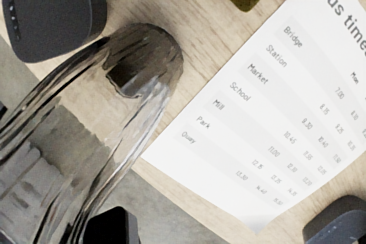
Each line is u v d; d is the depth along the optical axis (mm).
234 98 233
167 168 292
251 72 217
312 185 277
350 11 165
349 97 210
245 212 317
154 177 305
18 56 206
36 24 186
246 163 271
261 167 272
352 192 278
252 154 264
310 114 228
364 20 165
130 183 1703
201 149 270
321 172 264
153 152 282
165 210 1809
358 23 169
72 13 178
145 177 307
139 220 1941
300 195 288
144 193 1737
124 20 208
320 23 180
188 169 288
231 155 268
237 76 221
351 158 248
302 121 234
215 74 224
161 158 285
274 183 282
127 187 1732
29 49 200
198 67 223
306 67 204
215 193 303
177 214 1815
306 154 254
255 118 241
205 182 295
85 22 182
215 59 217
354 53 186
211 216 331
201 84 232
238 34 202
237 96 231
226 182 291
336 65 197
